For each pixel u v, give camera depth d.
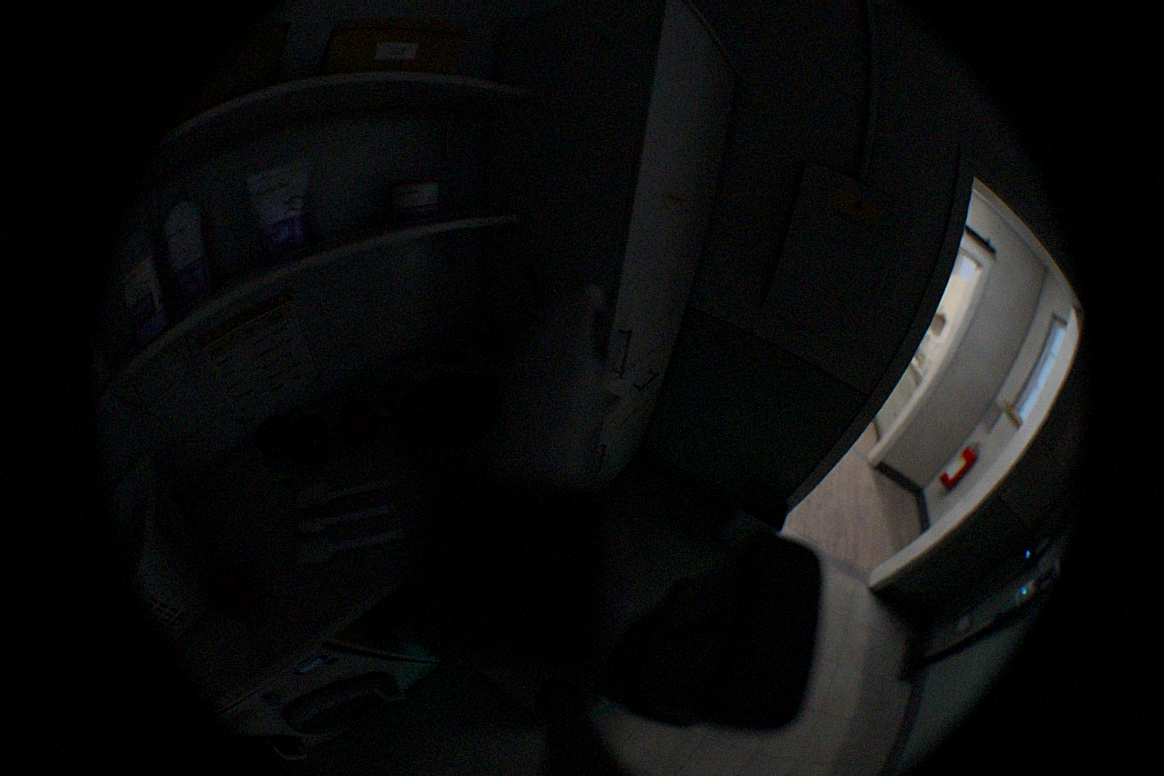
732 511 1.365
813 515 1.556
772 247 0.896
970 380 1.058
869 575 1.137
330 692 0.263
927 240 0.487
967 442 1.138
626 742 0.602
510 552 0.097
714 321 1.180
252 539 0.304
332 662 0.282
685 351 1.331
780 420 1.168
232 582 0.198
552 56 0.444
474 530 0.099
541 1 0.404
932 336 2.148
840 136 0.524
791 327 0.983
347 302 0.636
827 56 0.340
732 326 1.139
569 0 0.307
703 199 0.851
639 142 0.488
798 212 0.711
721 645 0.163
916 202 0.455
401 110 0.451
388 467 0.553
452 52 0.310
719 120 0.666
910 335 0.661
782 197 0.782
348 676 0.339
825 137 0.562
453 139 0.603
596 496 0.124
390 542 0.428
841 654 0.786
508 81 0.544
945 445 1.345
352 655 0.344
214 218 0.206
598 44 0.379
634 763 0.513
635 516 0.154
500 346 0.854
